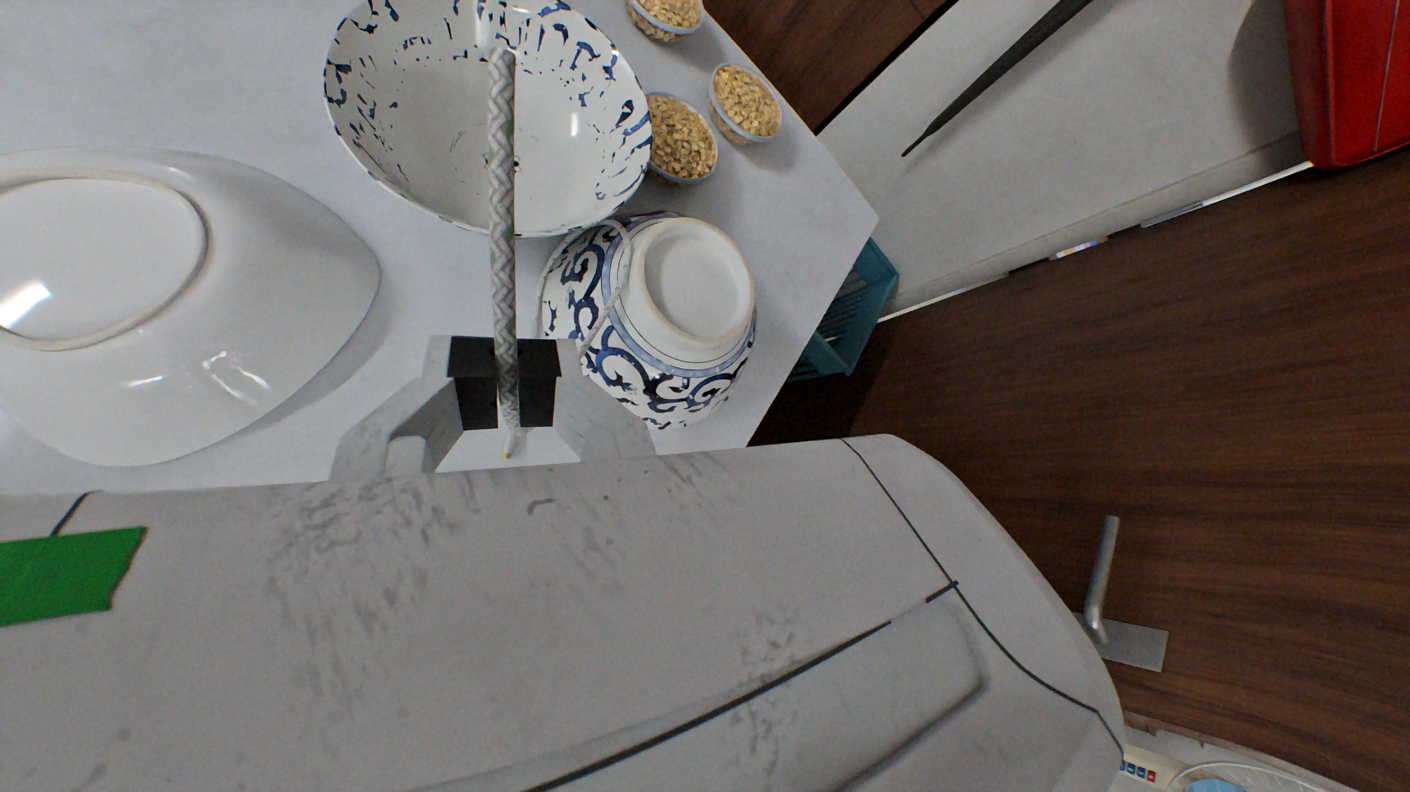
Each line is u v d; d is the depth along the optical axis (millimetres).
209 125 214
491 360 84
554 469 59
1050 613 60
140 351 157
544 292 308
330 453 239
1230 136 432
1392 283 270
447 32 240
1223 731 207
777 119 399
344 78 194
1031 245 757
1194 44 392
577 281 279
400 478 51
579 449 93
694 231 284
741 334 307
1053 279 706
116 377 153
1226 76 393
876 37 632
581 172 305
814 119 816
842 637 53
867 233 498
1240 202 449
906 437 745
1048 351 610
